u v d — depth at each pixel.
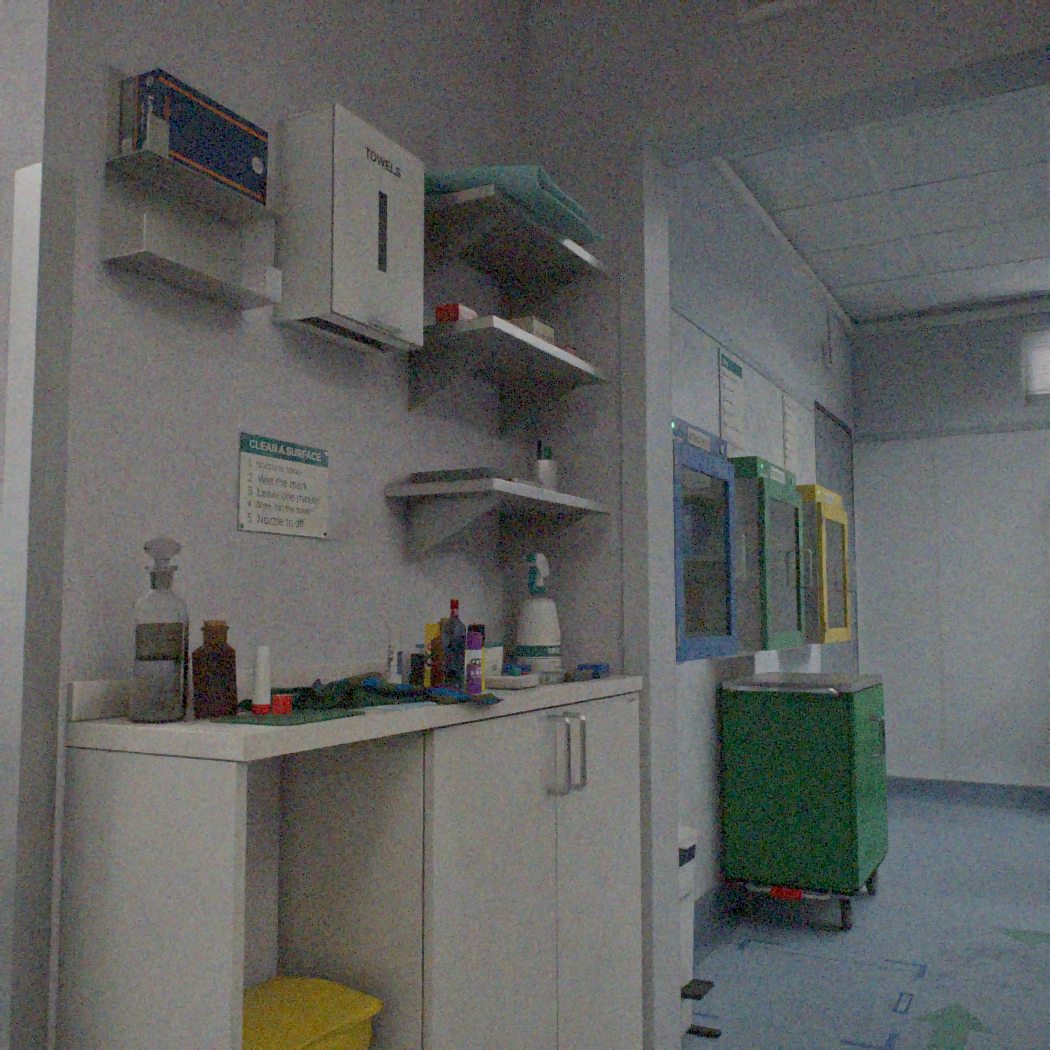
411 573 1.978
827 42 2.149
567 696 1.876
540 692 1.783
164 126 1.365
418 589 1.997
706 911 3.400
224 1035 1.134
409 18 2.053
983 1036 2.520
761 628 3.512
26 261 1.295
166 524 1.450
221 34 1.586
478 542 2.205
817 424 5.227
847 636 4.695
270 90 1.680
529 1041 1.714
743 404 4.024
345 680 1.551
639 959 2.142
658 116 2.313
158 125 1.356
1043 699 5.495
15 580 1.261
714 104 2.251
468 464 2.182
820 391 5.313
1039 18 1.951
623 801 2.103
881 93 2.123
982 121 3.624
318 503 1.737
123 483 1.387
